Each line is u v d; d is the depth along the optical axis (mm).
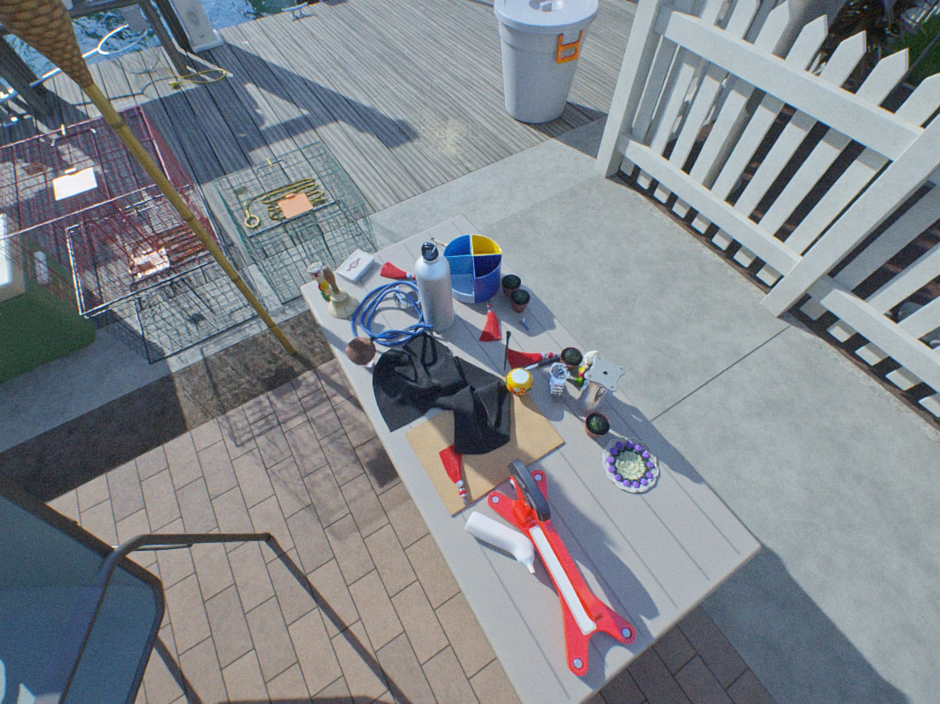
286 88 2797
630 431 954
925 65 2670
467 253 1187
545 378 1026
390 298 1160
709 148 1762
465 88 2754
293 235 2105
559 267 1963
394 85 2789
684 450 1516
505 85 2453
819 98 1336
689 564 817
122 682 880
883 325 1484
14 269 1508
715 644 1226
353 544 1381
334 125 2574
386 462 1516
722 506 869
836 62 1290
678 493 884
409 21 3247
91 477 1509
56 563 862
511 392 1004
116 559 807
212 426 1599
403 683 1195
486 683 1191
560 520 862
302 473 1502
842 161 2307
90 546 791
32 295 1543
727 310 1822
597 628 746
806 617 1255
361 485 1476
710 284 1895
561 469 914
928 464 1474
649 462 912
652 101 1885
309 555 1367
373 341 1052
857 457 1491
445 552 837
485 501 884
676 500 877
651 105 1898
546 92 2347
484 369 1042
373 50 3031
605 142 2149
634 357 1714
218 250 1247
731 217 1781
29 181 2359
